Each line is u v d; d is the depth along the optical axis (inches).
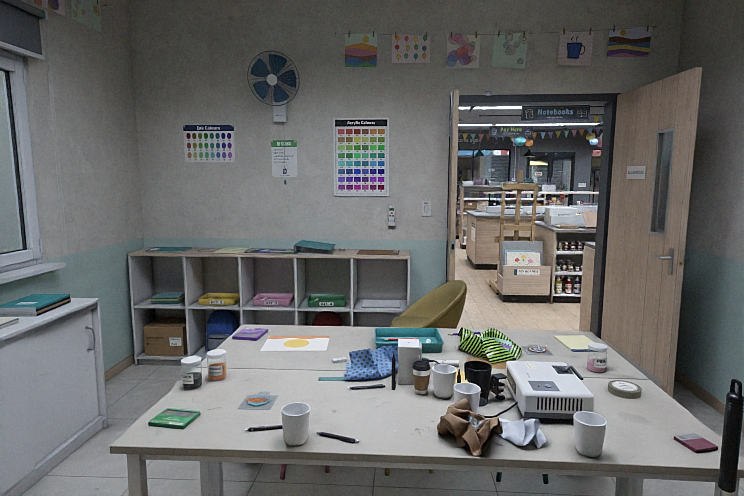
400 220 160.94
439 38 152.62
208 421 62.90
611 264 152.99
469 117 496.01
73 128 131.54
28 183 116.31
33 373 98.50
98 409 119.45
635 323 138.34
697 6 140.56
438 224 160.36
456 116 141.10
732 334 123.96
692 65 142.34
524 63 151.28
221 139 160.89
